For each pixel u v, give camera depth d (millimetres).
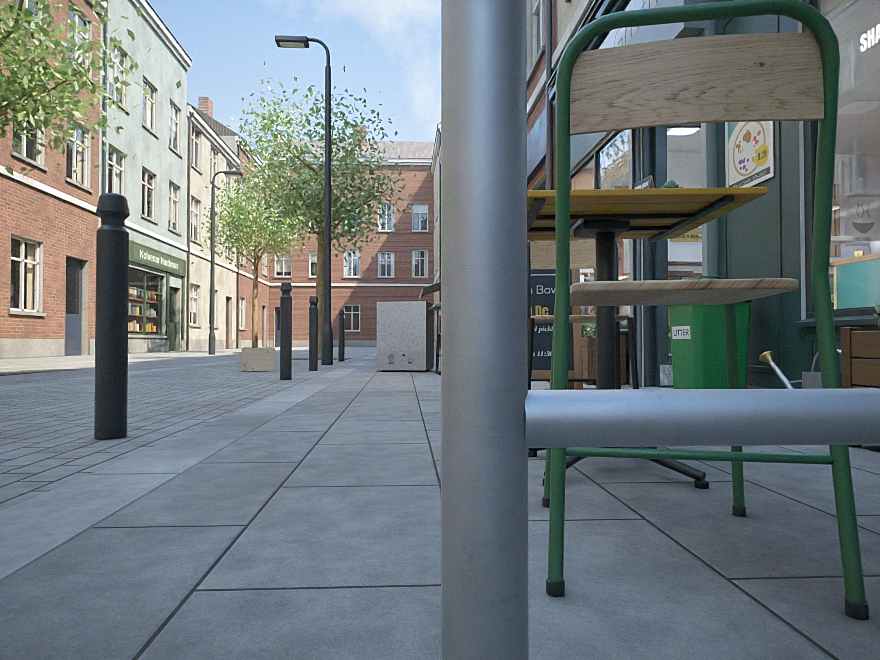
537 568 928
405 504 1292
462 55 305
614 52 843
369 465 1698
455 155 307
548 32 7232
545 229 1737
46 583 871
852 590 764
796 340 2800
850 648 687
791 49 804
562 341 873
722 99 808
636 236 1892
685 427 311
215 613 775
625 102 837
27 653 676
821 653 676
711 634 719
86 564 945
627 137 5231
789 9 795
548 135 7208
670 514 1218
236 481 1504
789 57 804
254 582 875
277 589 850
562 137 863
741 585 864
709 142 3508
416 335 6796
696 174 7082
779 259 2917
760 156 3075
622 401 314
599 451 848
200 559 967
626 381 4926
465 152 303
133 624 745
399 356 6827
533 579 886
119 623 748
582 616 766
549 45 7226
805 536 1080
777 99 804
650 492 1395
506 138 303
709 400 317
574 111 858
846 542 774
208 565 941
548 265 2475
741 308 2983
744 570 920
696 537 1075
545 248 2476
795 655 671
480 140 301
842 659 663
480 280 299
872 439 321
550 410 309
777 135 2934
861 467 1671
